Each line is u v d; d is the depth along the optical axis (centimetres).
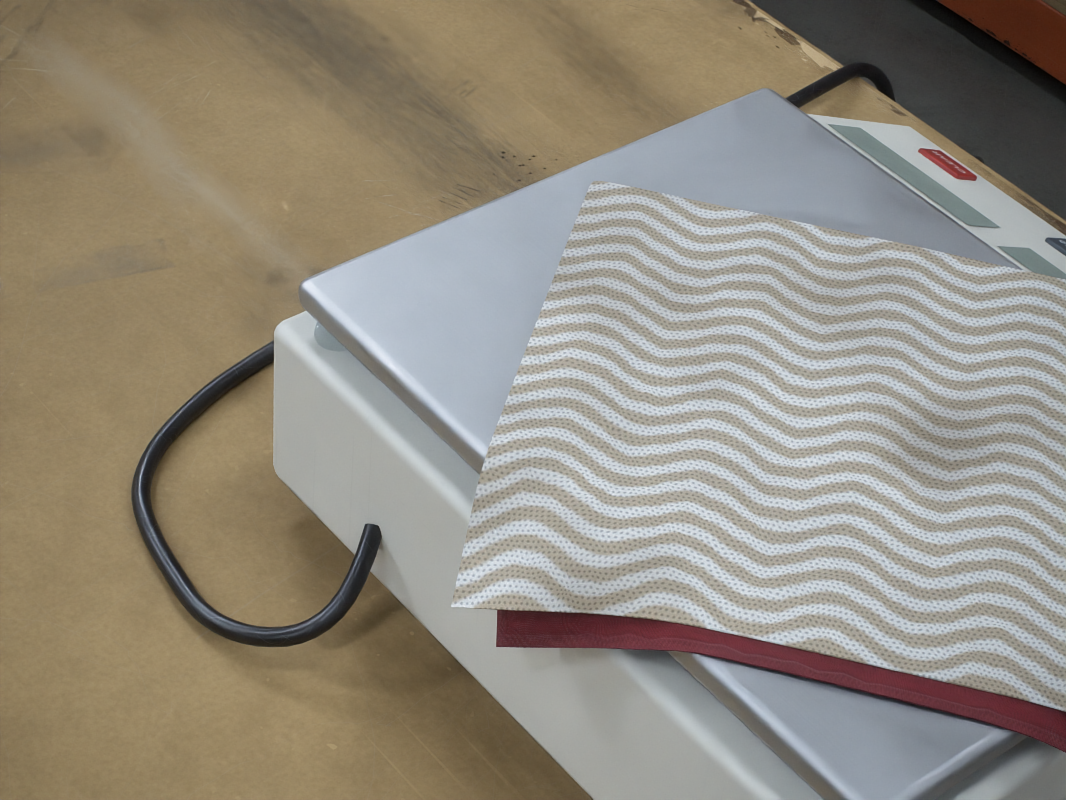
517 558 70.7
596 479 72.3
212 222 97.5
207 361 91.0
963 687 67.3
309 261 96.1
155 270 94.8
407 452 75.9
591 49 109.4
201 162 100.5
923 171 92.9
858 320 79.2
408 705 78.9
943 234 83.6
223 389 89.2
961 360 78.0
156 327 92.2
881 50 269.6
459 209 99.5
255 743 77.1
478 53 108.4
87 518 84.2
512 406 74.6
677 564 69.9
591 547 70.3
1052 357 78.6
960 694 67.1
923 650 68.1
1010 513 72.7
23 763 75.7
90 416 88.1
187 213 97.8
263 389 90.1
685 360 76.9
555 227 82.1
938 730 66.2
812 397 76.0
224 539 84.0
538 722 75.5
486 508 71.9
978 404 76.4
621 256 80.7
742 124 87.7
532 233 81.7
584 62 108.6
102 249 95.6
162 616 81.0
